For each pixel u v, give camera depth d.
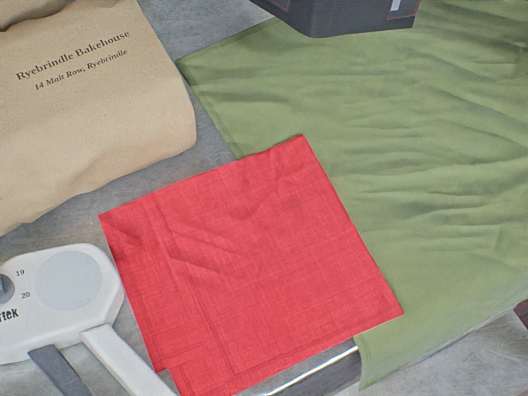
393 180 1.010
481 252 0.968
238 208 0.993
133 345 0.927
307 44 1.098
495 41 1.096
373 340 0.927
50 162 0.927
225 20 1.118
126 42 0.967
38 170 0.926
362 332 0.928
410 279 0.955
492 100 1.057
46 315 0.905
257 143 1.034
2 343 0.892
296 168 1.013
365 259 0.958
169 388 0.876
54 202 0.951
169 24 1.116
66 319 0.902
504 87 1.065
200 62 1.087
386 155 1.025
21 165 0.912
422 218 0.988
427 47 1.094
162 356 0.919
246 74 1.079
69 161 0.927
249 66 1.084
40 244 0.981
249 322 0.932
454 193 1.002
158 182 1.014
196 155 1.030
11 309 0.908
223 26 1.114
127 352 0.890
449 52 1.090
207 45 1.101
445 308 0.947
